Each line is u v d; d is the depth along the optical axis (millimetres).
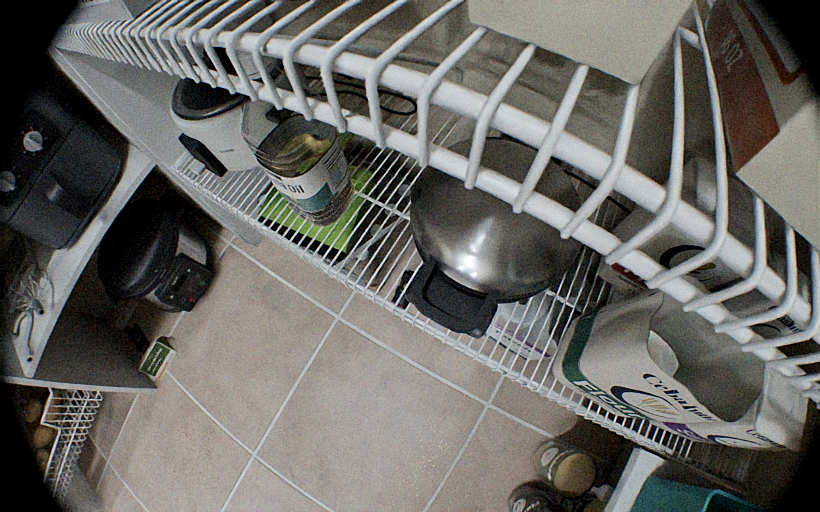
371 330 841
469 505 680
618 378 239
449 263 340
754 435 193
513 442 735
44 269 418
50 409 497
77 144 355
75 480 581
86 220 431
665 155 393
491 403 772
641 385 220
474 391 784
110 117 369
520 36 71
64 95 440
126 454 684
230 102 347
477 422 757
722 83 69
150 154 486
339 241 701
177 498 652
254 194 802
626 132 62
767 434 175
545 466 611
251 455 718
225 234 946
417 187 373
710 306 74
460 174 91
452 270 342
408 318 436
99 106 340
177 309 809
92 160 398
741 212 224
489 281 331
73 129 339
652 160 416
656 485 293
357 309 860
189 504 650
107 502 611
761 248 52
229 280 891
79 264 423
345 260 438
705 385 245
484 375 798
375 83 73
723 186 58
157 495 648
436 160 92
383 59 70
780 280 52
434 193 359
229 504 662
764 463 293
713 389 231
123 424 719
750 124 52
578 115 436
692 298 76
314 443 736
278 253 920
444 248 340
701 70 257
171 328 836
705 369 259
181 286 739
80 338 618
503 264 329
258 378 793
